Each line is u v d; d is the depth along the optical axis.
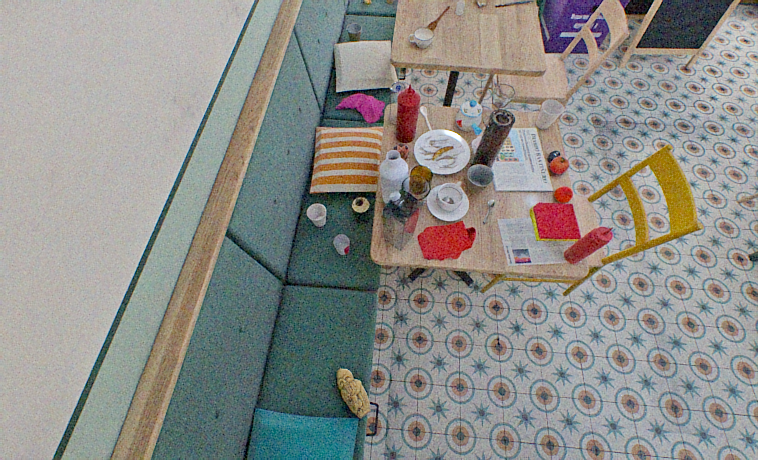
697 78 2.471
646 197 2.008
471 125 1.223
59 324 0.507
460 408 1.508
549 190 1.135
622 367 1.585
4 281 0.430
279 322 1.218
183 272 0.784
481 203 1.124
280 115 1.167
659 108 2.336
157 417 0.651
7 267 0.432
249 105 1.026
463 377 1.566
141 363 0.685
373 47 1.755
